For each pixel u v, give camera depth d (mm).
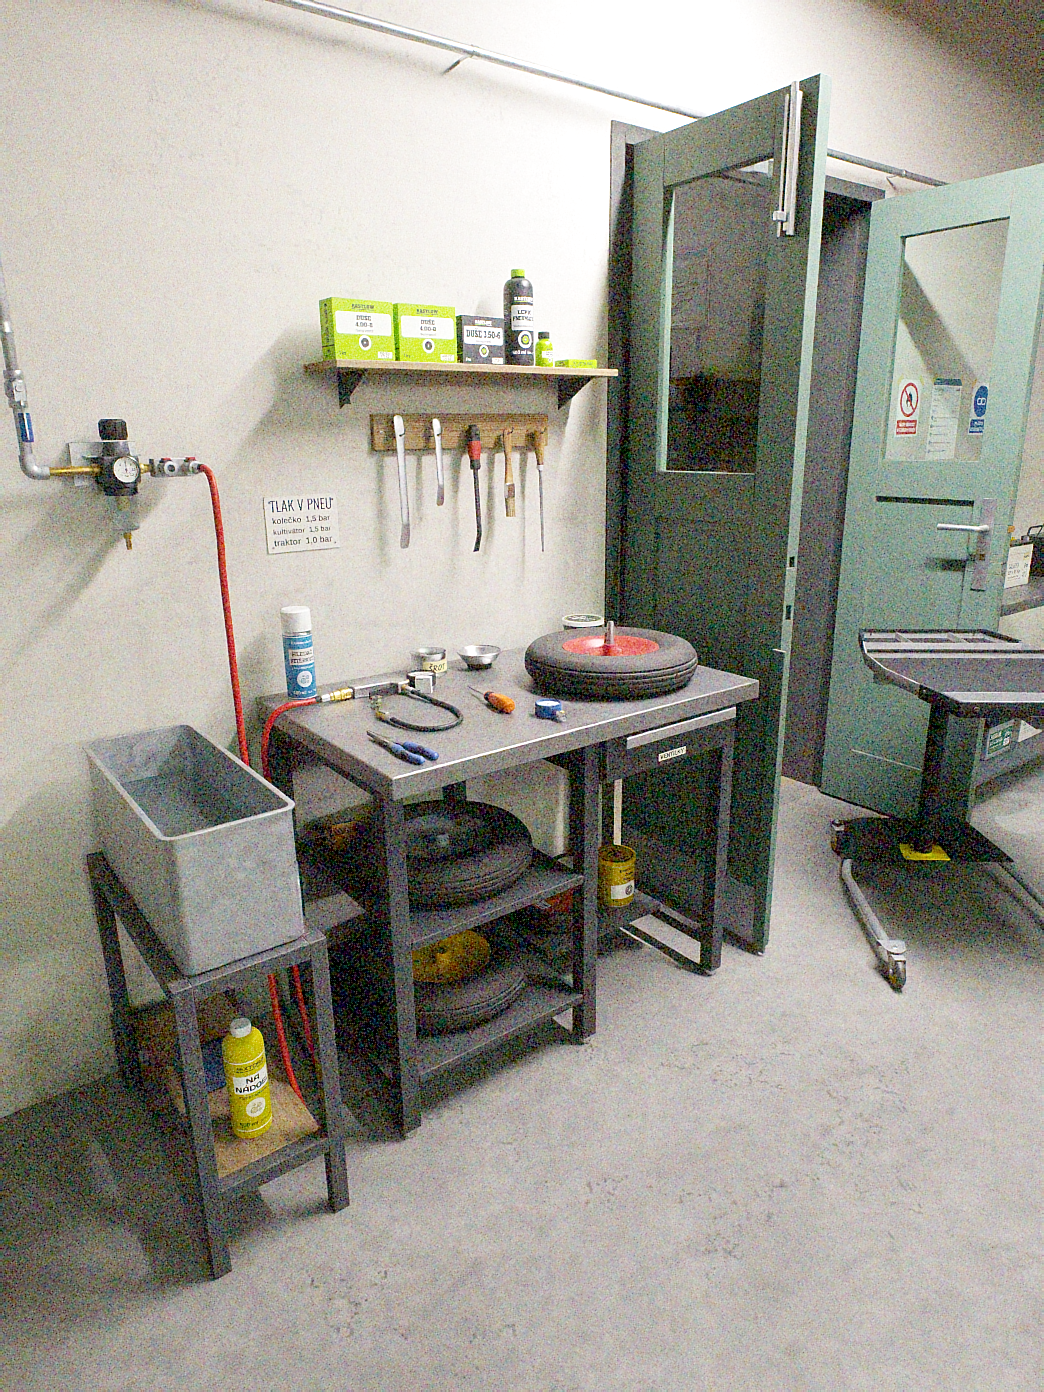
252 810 1557
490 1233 1555
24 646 1672
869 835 2764
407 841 1945
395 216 1921
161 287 1677
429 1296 1442
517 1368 1328
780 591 2107
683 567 2365
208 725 1921
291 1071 1684
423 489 2110
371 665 2131
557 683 1917
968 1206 1592
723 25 2342
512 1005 1952
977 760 2918
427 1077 1756
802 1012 2133
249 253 1758
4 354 1502
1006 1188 1628
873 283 2871
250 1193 1645
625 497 5495
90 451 1663
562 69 2085
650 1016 2128
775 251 1953
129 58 1564
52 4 1481
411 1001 1688
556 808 2609
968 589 2814
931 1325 1381
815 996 2193
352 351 1812
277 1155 1514
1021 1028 2062
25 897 1772
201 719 1909
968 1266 1477
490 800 2450
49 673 1708
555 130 2109
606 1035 2064
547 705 1775
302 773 2083
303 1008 1989
